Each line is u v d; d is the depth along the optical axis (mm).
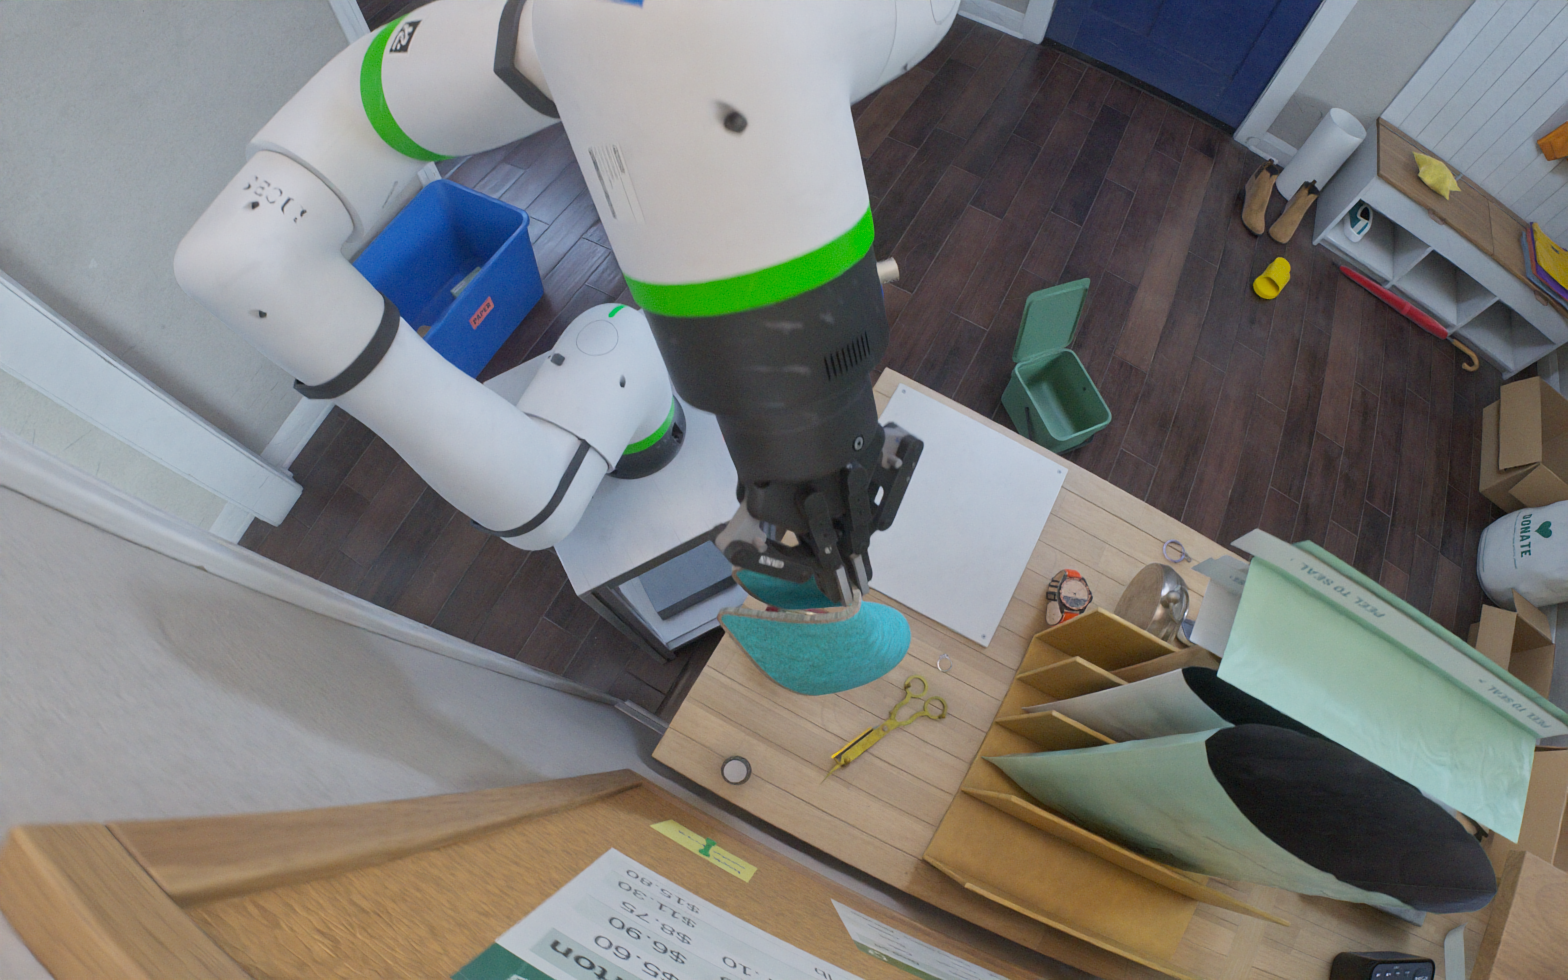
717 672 889
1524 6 1360
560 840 309
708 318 262
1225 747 518
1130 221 2306
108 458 1313
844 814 836
